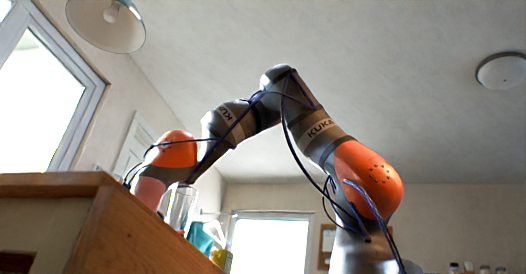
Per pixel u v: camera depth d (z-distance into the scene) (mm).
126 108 2942
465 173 3608
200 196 3914
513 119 2936
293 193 4183
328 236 3822
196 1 2500
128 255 721
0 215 807
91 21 1817
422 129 3191
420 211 3713
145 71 3126
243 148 3836
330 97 3045
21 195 806
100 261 657
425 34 2441
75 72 2591
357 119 3213
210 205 4100
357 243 1058
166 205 3529
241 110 1283
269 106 1346
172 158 1217
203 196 3970
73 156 2526
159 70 3091
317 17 2460
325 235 3835
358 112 3140
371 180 1087
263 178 4269
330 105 3122
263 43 2701
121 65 2908
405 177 3819
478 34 2383
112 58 2822
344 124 3292
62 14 2426
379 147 3482
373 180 1086
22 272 1007
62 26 2423
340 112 3173
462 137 3196
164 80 3181
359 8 2362
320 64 2780
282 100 1187
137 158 3200
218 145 1259
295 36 2609
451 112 2976
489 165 3452
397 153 3514
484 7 2233
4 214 805
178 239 935
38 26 2336
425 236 3584
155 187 954
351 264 1026
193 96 3293
